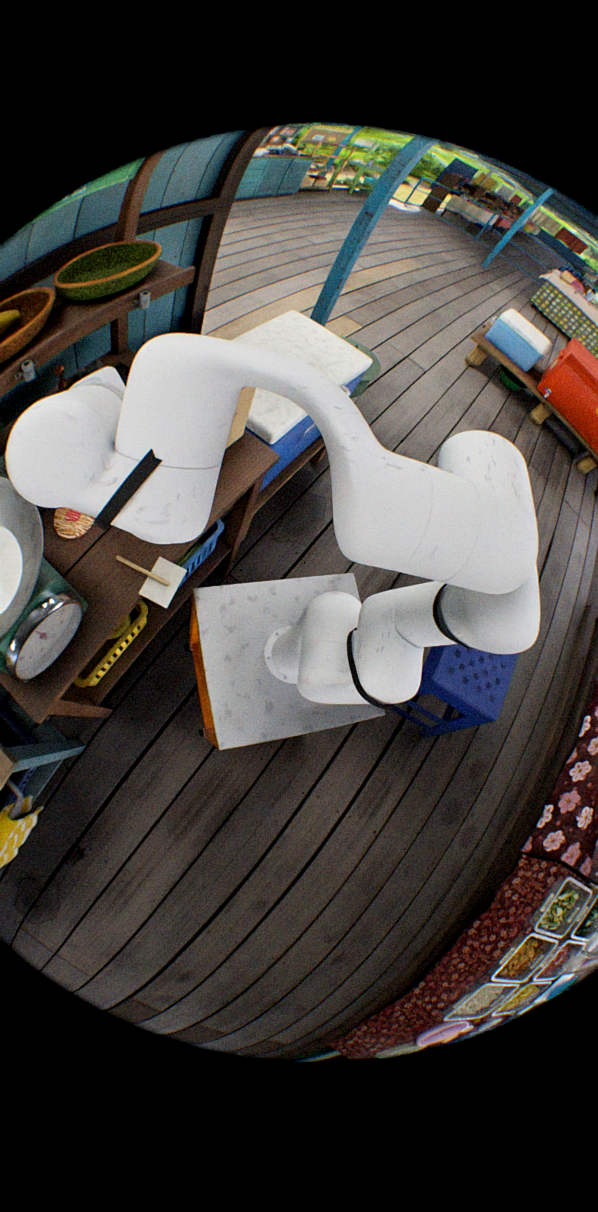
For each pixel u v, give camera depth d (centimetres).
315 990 112.7
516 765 177.0
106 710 119.4
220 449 24.3
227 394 22.0
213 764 138.2
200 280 102.7
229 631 86.8
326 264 264.4
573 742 186.9
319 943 123.7
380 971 123.7
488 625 38.6
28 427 18.2
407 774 159.3
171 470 22.4
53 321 46.2
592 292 313.8
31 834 104.4
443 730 151.6
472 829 159.8
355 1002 113.0
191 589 124.8
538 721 188.8
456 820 159.2
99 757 125.2
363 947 127.4
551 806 149.3
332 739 154.5
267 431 105.8
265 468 89.7
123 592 72.2
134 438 21.2
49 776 99.4
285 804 141.1
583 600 228.2
